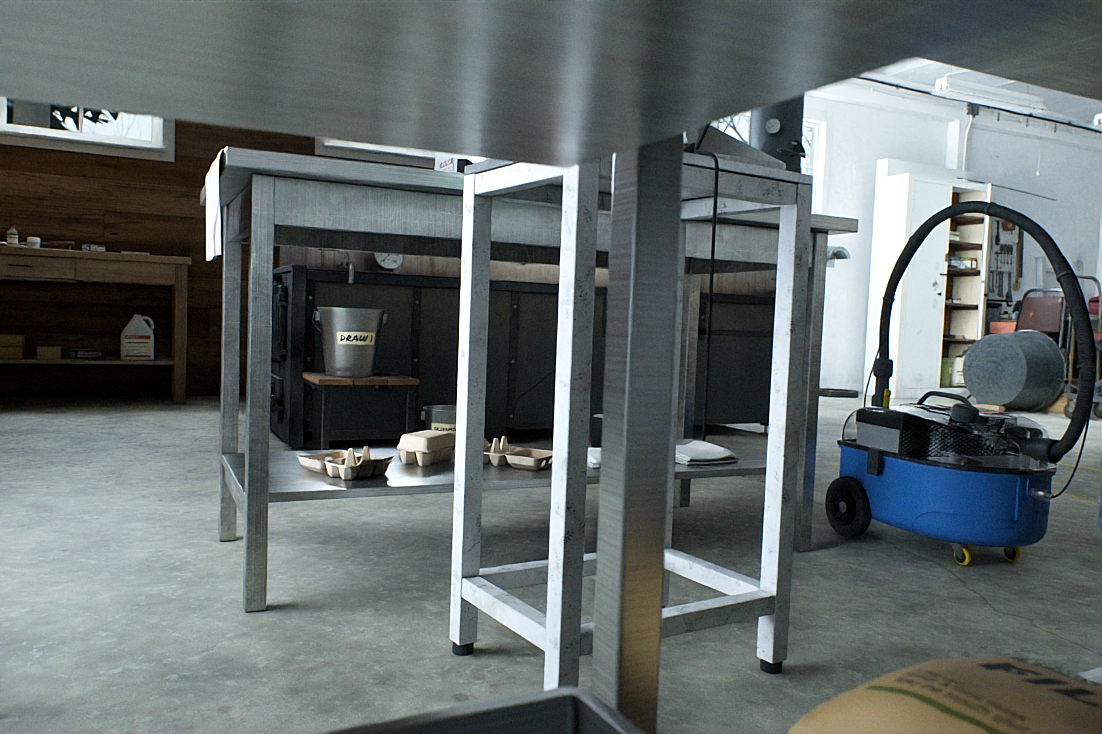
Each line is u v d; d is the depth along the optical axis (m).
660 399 0.636
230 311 2.069
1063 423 5.853
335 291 3.519
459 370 1.437
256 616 1.597
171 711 1.211
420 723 0.473
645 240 0.621
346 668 1.379
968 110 8.183
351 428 3.587
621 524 0.632
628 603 0.636
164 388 5.415
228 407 2.082
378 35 0.350
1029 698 0.537
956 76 7.658
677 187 0.629
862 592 1.885
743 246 2.069
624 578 0.633
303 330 3.444
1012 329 7.658
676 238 0.632
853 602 1.813
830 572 2.032
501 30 0.339
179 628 1.523
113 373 5.283
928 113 7.988
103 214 5.202
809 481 2.201
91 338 5.220
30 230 5.043
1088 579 2.056
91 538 2.083
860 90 7.605
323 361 3.517
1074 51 0.781
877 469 2.251
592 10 0.313
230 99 0.468
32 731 1.140
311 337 3.484
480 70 0.395
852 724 0.568
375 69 0.400
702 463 2.181
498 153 0.592
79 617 1.558
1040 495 2.011
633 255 0.620
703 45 0.348
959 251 8.207
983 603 1.840
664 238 0.628
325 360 3.291
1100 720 0.511
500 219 1.790
